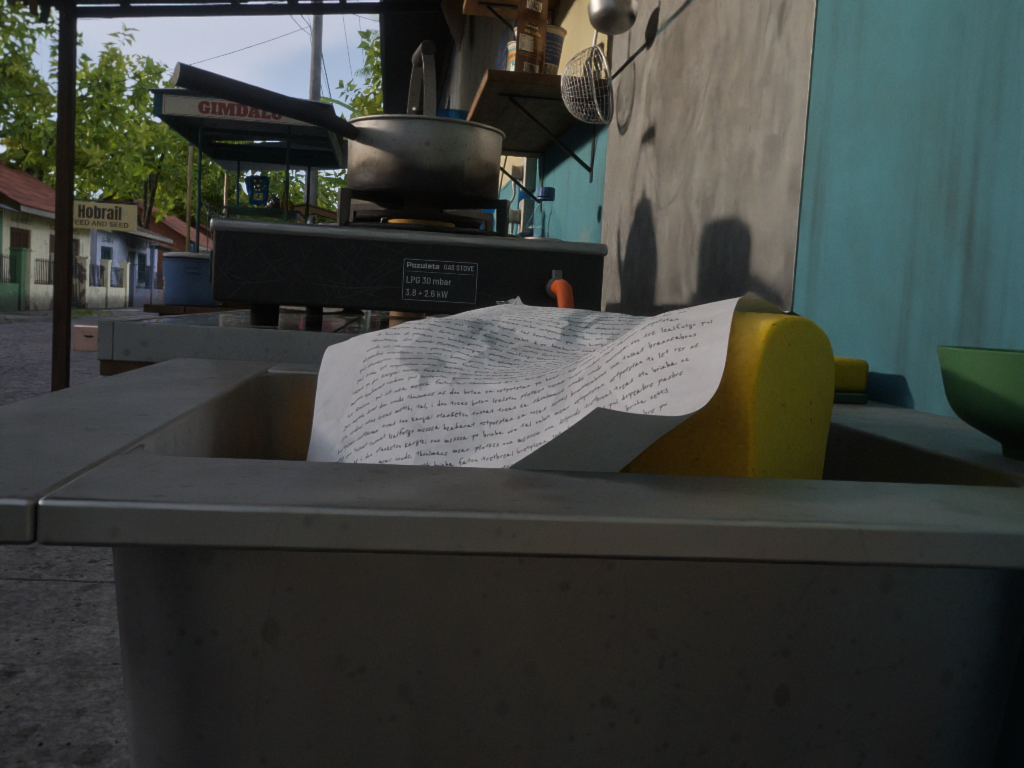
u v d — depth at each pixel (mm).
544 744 324
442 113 8220
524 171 2466
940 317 621
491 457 409
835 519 265
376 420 461
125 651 330
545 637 317
